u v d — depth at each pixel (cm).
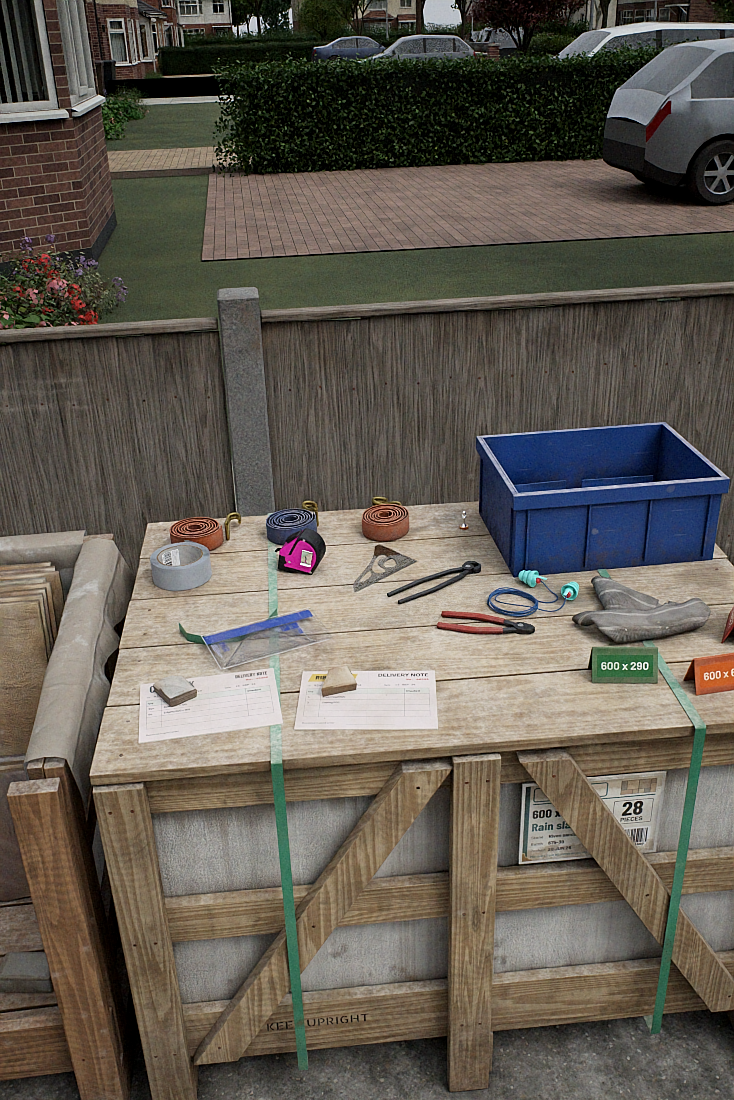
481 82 1308.5
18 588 197.4
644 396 268.5
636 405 269.6
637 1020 188.5
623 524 183.6
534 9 2397.6
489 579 185.4
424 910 160.4
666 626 164.3
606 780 151.1
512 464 206.4
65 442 254.7
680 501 182.9
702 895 168.3
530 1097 175.6
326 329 249.7
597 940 170.9
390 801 146.3
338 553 196.4
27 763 147.2
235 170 1311.2
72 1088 179.7
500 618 171.1
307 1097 176.9
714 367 267.9
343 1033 171.7
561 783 147.7
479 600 178.7
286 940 157.0
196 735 146.5
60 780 143.0
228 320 243.2
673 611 167.8
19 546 206.4
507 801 155.2
